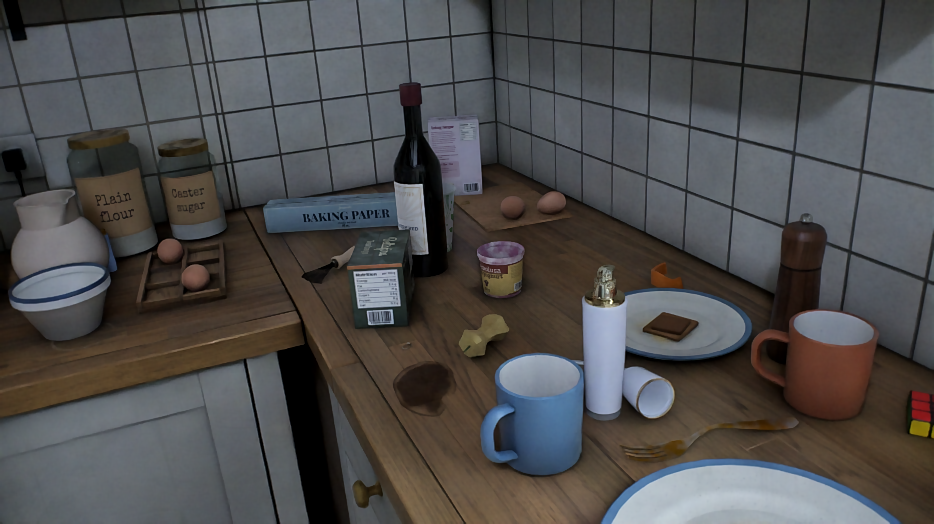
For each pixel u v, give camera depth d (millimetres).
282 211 1400
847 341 786
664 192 1212
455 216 1444
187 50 1434
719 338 911
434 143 1511
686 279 1103
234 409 1079
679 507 634
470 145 1514
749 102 997
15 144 1354
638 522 615
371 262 990
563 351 926
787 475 653
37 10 1307
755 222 1034
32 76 1338
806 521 615
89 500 1042
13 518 1005
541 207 1392
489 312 1041
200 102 1472
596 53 1308
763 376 790
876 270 864
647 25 1162
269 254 1314
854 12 819
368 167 1661
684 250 1195
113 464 1039
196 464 1091
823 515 611
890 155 816
